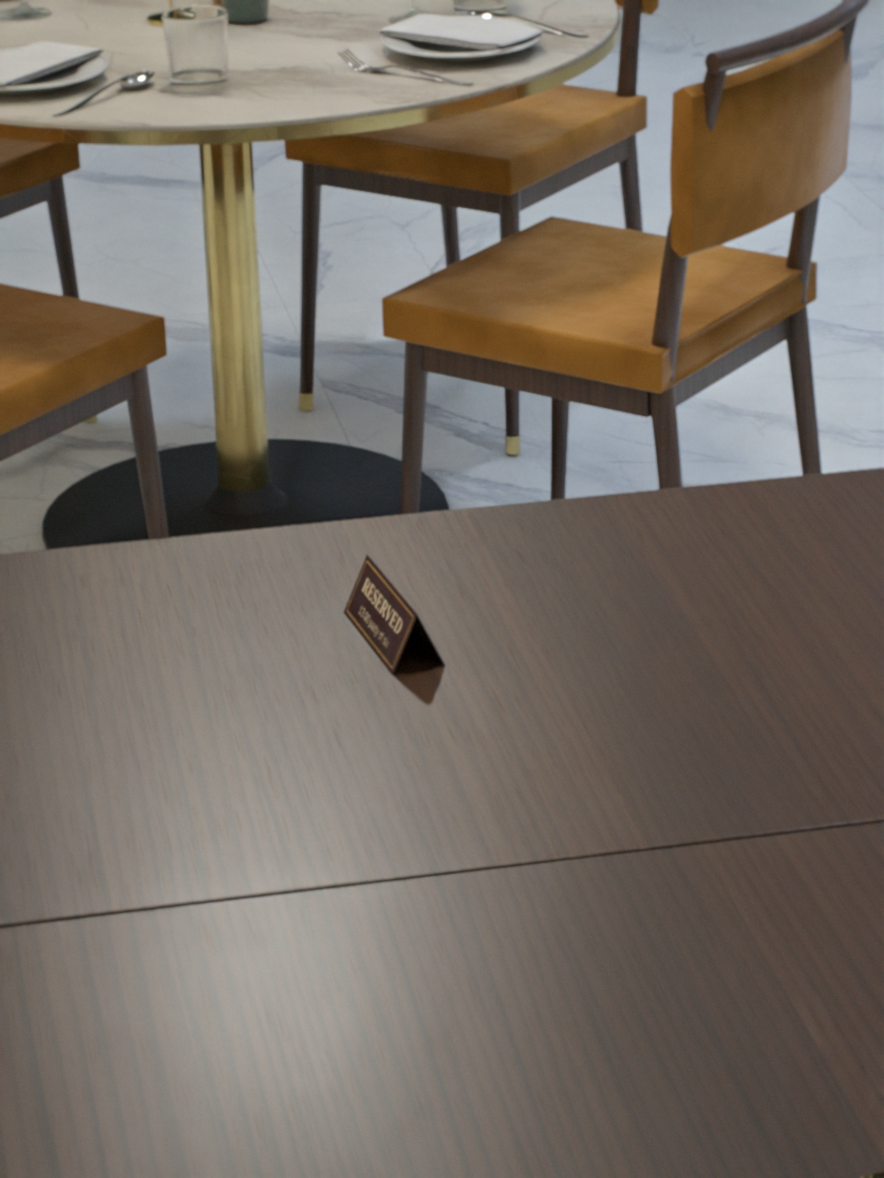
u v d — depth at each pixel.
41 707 2.181
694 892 1.915
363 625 2.281
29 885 1.944
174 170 6.121
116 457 4.673
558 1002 1.799
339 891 1.927
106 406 3.796
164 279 5.475
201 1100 1.713
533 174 4.497
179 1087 1.726
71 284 4.712
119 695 2.196
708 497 2.513
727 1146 1.659
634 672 2.210
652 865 1.948
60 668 2.241
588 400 3.768
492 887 1.927
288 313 5.283
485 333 3.791
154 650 2.265
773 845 1.968
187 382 4.974
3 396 3.593
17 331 3.789
